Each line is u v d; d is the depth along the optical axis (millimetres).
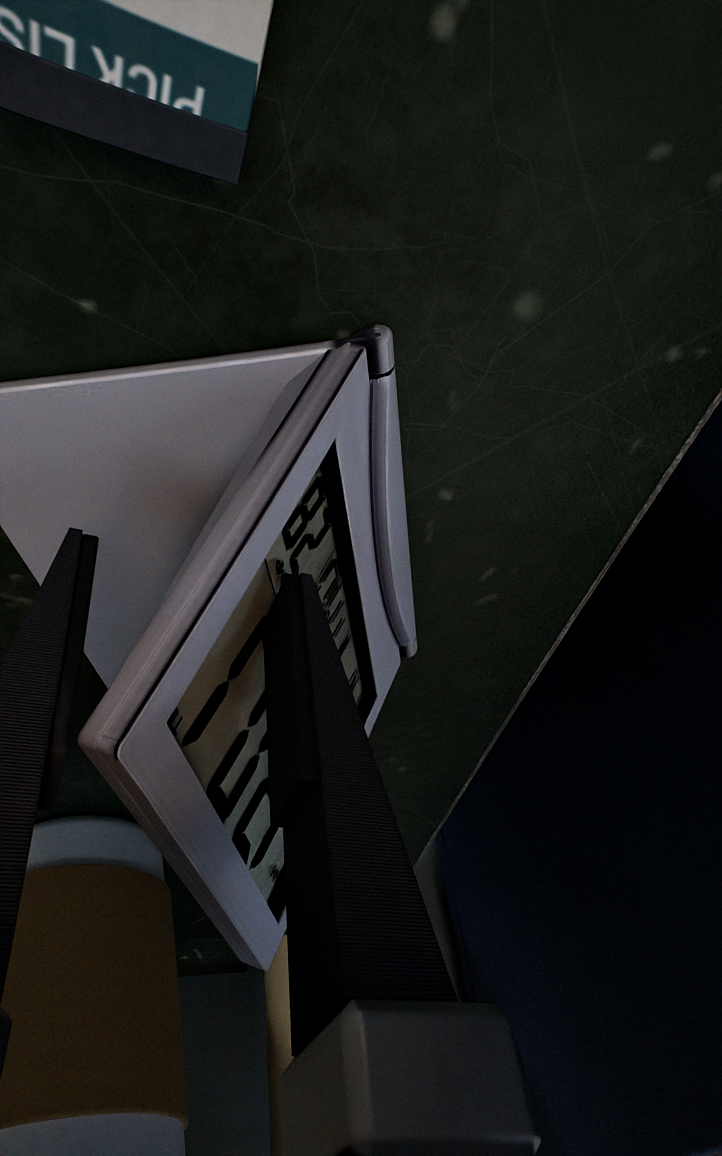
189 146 97
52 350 125
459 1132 72
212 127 96
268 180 109
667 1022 242
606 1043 273
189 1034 375
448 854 417
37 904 218
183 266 117
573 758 295
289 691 103
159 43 90
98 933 216
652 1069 249
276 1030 334
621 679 267
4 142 103
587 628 288
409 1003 78
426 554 169
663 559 247
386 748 232
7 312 119
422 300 125
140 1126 196
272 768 104
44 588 97
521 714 337
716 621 223
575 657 295
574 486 159
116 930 218
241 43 91
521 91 105
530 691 330
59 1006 202
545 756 316
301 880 93
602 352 136
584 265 124
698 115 110
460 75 103
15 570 160
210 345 127
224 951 351
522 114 107
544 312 129
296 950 91
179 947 340
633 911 258
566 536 170
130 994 210
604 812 275
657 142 112
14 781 80
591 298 128
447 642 195
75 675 91
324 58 100
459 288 124
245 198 111
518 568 176
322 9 97
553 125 108
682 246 123
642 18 102
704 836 226
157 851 249
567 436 149
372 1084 71
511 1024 80
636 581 260
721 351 139
